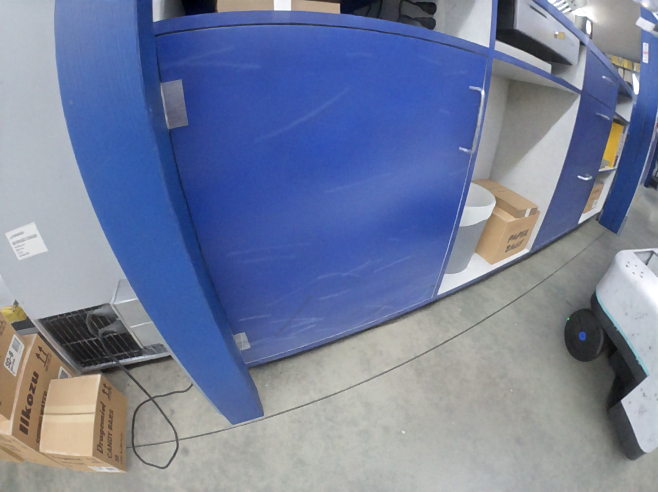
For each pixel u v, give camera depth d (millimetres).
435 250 657
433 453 504
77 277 429
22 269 351
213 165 343
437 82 407
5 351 320
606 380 554
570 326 692
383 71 363
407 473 469
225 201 378
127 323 322
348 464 496
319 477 470
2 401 236
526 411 552
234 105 313
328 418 595
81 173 197
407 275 662
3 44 139
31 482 220
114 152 204
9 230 305
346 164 428
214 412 589
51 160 308
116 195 225
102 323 512
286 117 349
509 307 887
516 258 944
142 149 216
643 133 956
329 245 504
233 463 483
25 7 130
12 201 289
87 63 150
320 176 421
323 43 310
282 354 630
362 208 490
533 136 841
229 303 480
